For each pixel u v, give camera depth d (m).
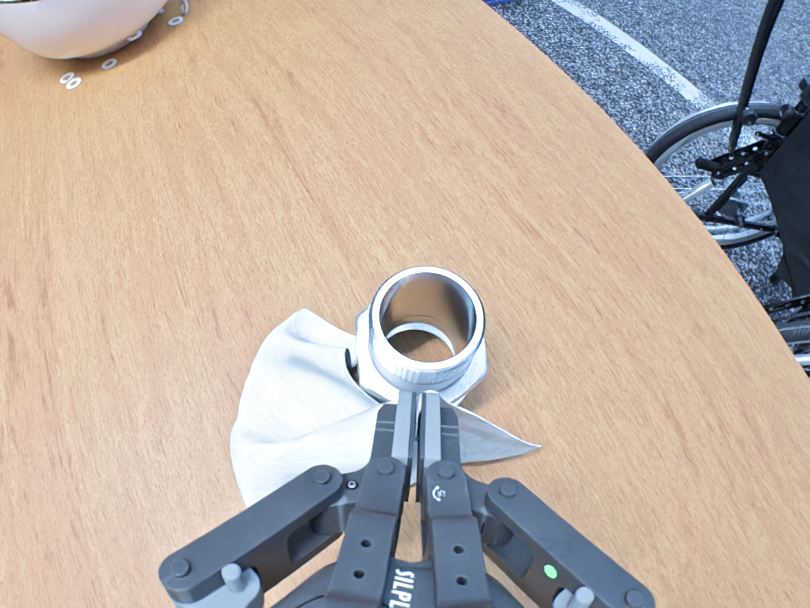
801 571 0.198
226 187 0.299
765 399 0.245
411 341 0.256
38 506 0.202
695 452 0.231
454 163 0.315
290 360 0.231
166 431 0.228
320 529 0.128
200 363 0.245
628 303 0.272
